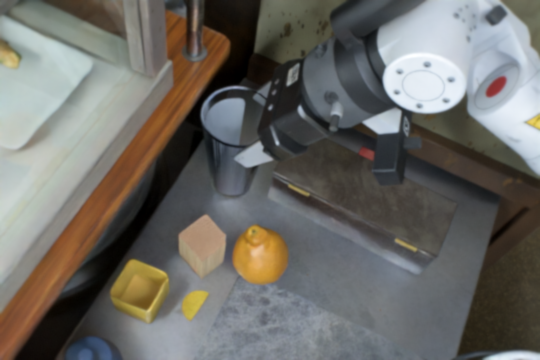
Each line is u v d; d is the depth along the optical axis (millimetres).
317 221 762
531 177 780
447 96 454
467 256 774
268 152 592
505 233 880
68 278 522
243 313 694
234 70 1080
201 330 679
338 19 490
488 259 954
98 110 553
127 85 572
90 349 557
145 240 727
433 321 721
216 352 666
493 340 1734
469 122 756
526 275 1861
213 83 1141
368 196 720
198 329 679
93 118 547
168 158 1143
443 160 807
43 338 939
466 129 768
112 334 663
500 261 1875
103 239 936
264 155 627
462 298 742
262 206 773
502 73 513
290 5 734
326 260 745
